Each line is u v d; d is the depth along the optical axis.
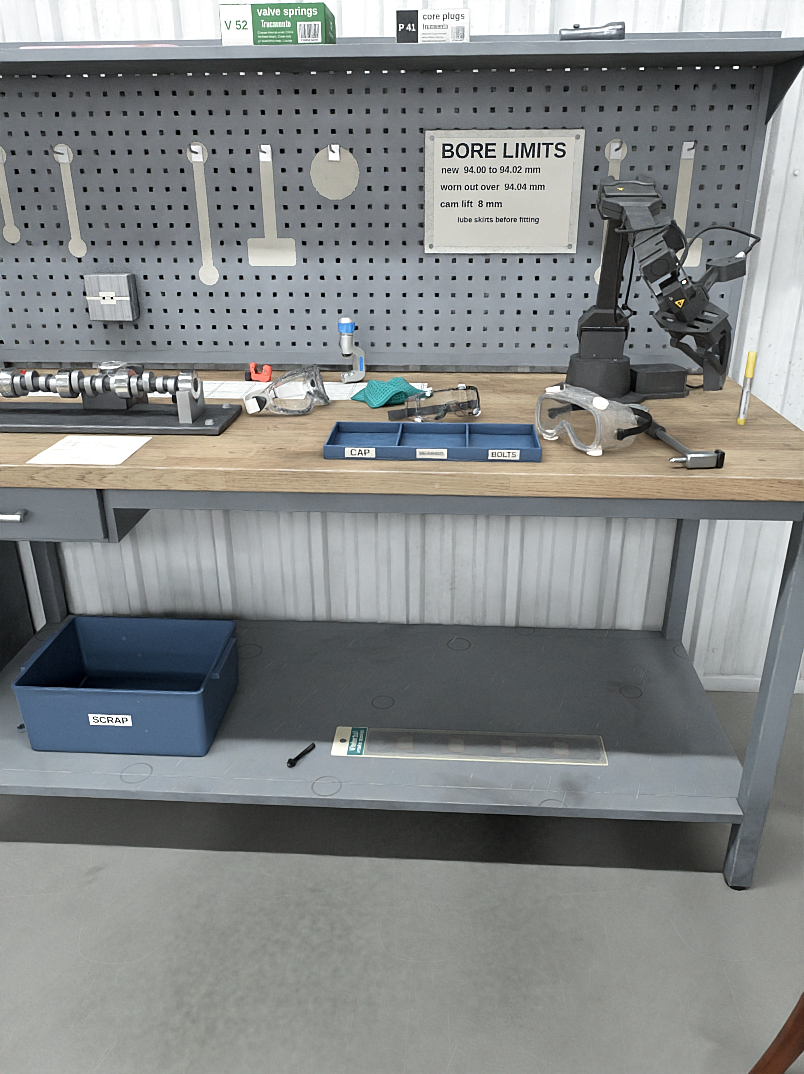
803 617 1.397
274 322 1.932
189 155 1.797
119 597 2.320
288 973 1.485
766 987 1.455
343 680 2.000
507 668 2.047
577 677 2.008
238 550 2.237
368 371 1.984
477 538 2.171
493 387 1.825
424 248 1.845
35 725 1.722
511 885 1.668
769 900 1.631
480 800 1.612
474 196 1.790
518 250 1.830
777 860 1.726
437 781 1.662
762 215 1.809
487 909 1.613
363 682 1.992
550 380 1.887
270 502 1.380
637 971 1.486
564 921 1.586
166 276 1.905
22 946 1.540
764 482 1.270
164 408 1.605
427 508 1.367
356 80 1.719
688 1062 1.332
